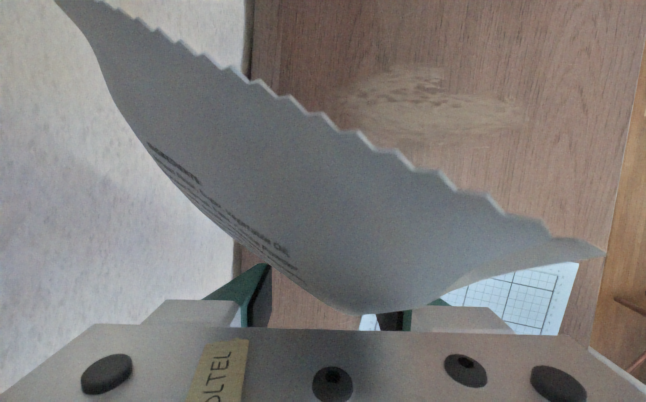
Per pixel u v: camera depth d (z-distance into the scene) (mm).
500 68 318
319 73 331
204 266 284
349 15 323
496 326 61
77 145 134
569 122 318
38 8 112
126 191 168
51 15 117
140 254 185
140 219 182
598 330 1176
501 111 322
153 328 51
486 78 320
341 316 358
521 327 340
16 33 105
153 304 204
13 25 104
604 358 644
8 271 109
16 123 108
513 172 327
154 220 197
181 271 240
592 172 322
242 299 78
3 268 107
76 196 135
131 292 180
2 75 102
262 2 328
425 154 332
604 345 1180
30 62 111
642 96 1081
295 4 326
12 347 113
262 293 92
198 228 264
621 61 309
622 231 1132
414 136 331
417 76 324
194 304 68
